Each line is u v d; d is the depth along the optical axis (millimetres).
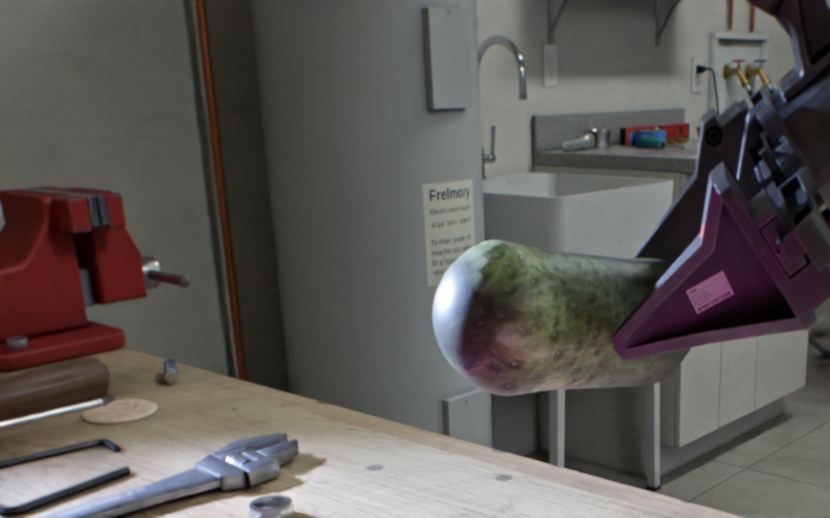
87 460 692
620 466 3492
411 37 2183
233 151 2541
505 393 412
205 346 2581
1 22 2081
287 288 2409
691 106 4068
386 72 2181
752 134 427
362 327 2340
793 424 3944
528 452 3673
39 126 2175
